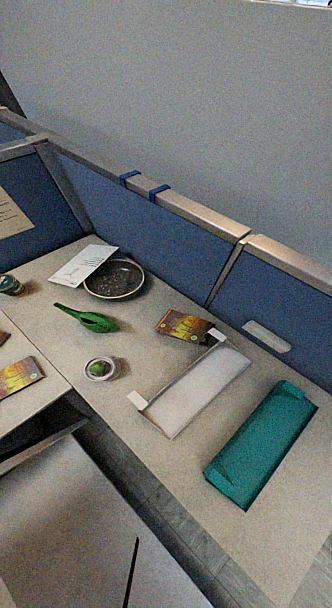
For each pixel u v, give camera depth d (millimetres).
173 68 455
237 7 329
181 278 819
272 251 419
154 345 756
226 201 630
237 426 629
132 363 720
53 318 803
